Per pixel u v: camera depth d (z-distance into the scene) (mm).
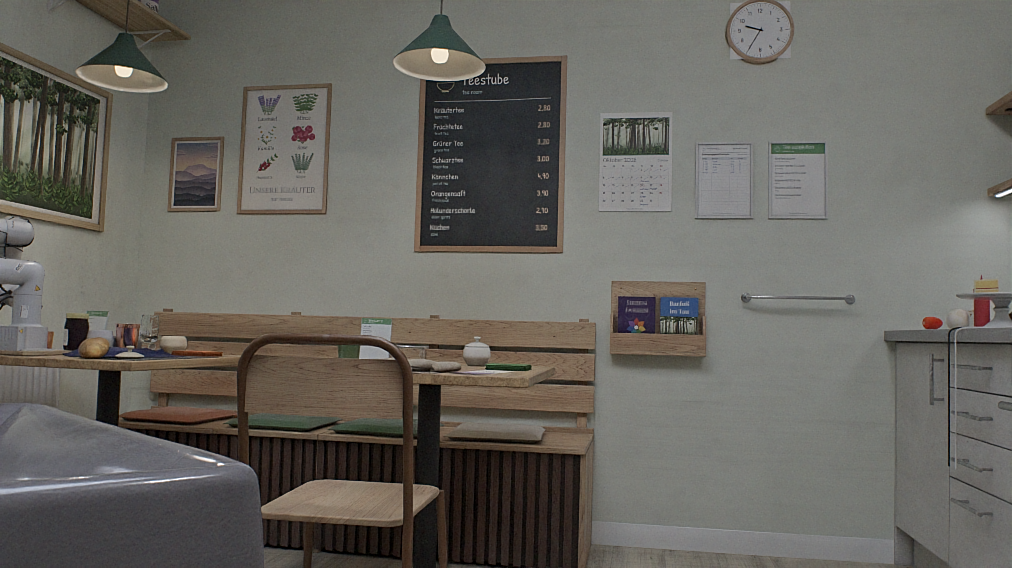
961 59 2964
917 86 2987
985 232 2908
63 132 3040
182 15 3586
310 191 3404
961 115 2951
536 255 3211
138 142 3524
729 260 3072
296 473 2877
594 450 3116
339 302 3351
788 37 3065
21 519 545
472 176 3277
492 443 2748
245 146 3476
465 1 3341
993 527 2065
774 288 3034
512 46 3290
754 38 3089
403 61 2478
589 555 2921
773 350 3019
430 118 3328
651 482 3068
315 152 3413
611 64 3209
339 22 3441
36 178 2907
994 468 2070
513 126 3260
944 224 2937
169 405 3464
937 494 2472
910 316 2937
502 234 3237
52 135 2982
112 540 590
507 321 3167
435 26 2404
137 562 603
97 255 3268
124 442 814
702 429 3047
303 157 3421
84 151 3160
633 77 3189
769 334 3025
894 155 2986
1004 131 2919
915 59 2995
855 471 2935
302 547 2914
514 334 3158
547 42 3264
